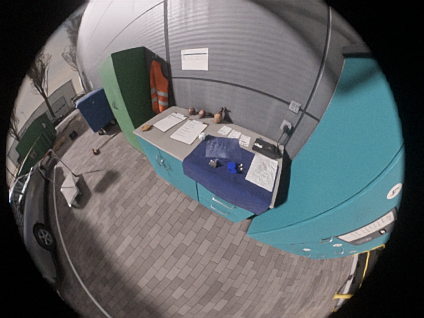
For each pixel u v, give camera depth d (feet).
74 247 2.045
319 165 1.415
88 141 7.758
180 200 4.859
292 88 1.722
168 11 1.146
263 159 2.511
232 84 2.532
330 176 1.009
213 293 2.265
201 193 3.441
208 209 4.632
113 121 8.831
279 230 1.814
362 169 0.380
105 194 4.657
